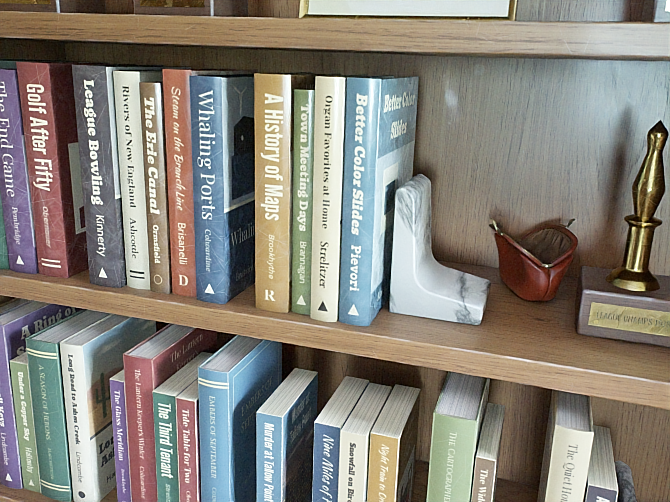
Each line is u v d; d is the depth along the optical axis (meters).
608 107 0.713
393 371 0.879
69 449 0.779
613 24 0.467
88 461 0.773
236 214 0.650
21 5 0.699
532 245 0.741
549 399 0.821
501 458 0.862
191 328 0.795
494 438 0.643
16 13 0.619
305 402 0.733
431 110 0.773
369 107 0.552
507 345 0.578
